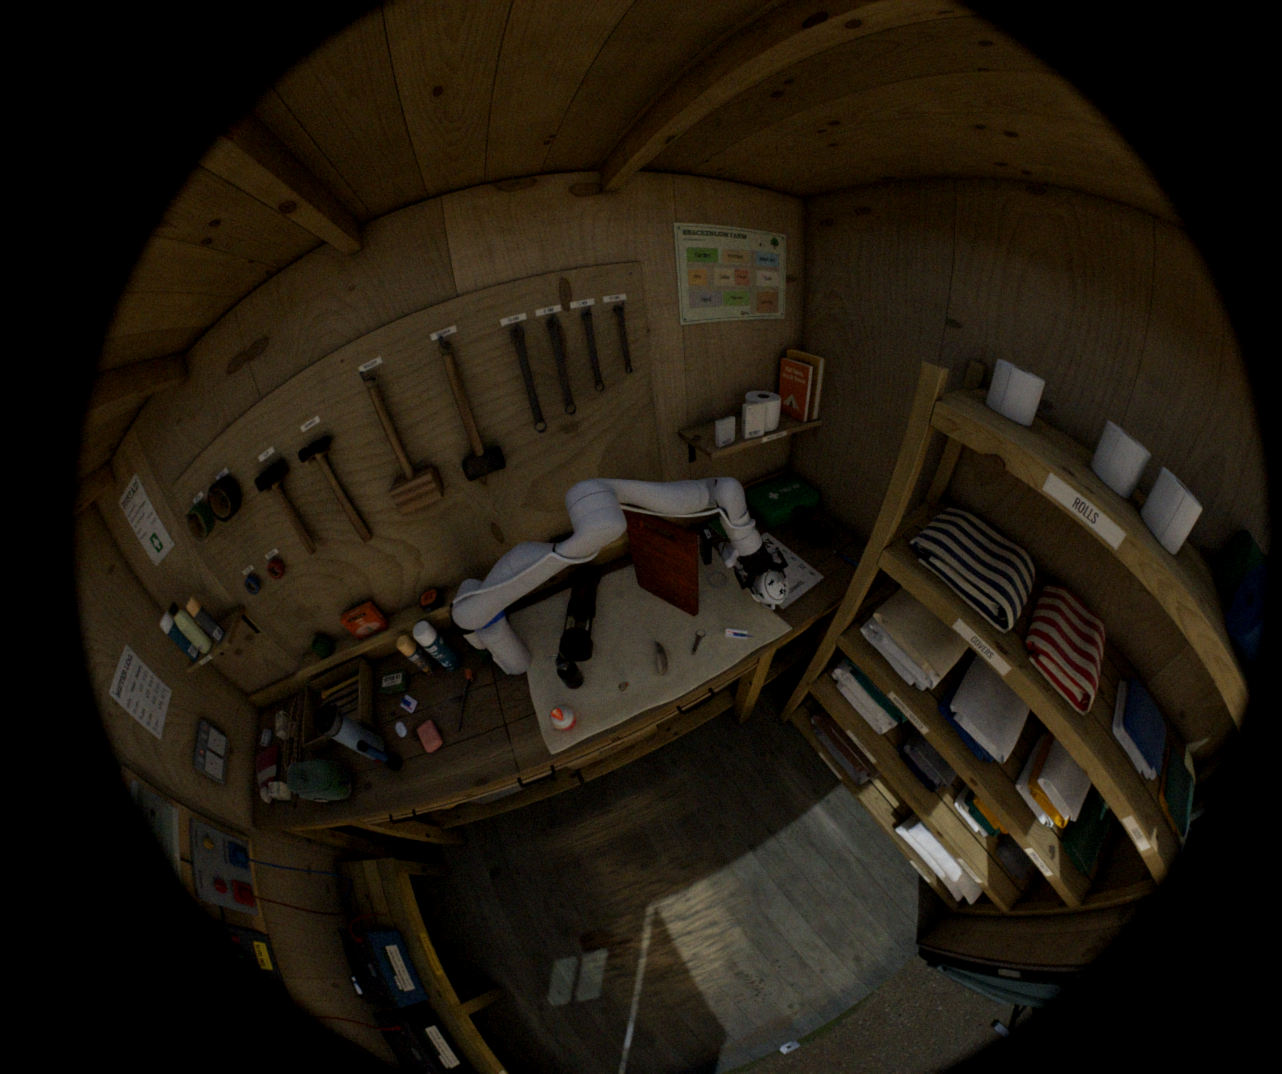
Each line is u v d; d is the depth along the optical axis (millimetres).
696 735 1502
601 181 506
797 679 1676
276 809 332
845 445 1109
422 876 805
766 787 1265
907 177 407
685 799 1260
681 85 203
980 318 498
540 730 750
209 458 280
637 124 317
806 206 733
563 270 623
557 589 1117
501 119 215
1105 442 244
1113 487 238
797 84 182
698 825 1159
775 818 1144
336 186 157
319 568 633
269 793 337
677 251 707
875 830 991
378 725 702
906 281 626
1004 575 508
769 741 1439
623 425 939
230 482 341
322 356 421
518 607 1063
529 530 973
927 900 617
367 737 585
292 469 480
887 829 890
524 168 401
